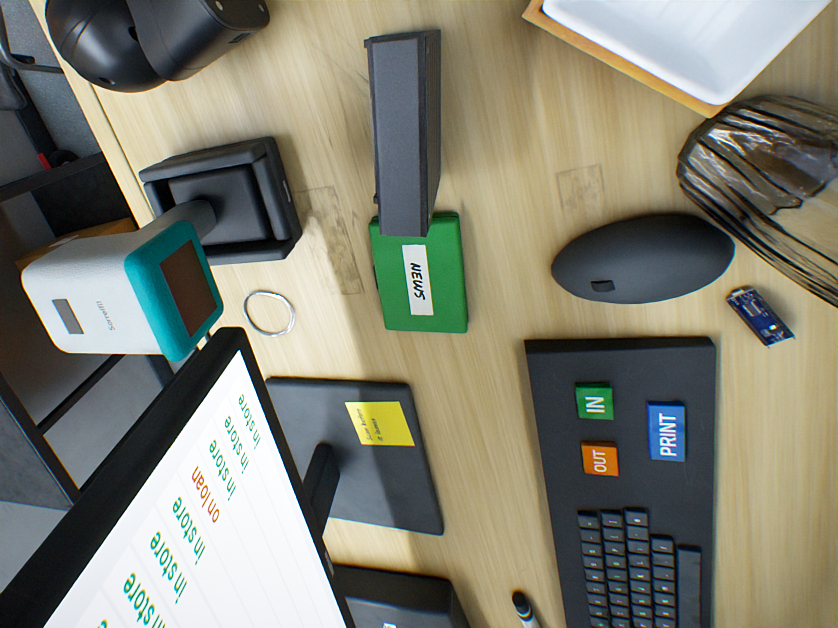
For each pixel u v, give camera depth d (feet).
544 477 1.348
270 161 1.216
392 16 1.036
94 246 0.847
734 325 1.063
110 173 4.596
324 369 1.555
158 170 1.233
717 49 0.801
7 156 5.135
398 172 0.805
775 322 1.005
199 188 1.260
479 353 1.324
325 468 1.566
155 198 1.278
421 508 1.622
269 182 1.189
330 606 1.305
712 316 1.071
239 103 1.252
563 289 1.164
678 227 0.954
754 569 1.315
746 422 1.148
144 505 0.736
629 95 0.948
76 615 0.609
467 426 1.450
